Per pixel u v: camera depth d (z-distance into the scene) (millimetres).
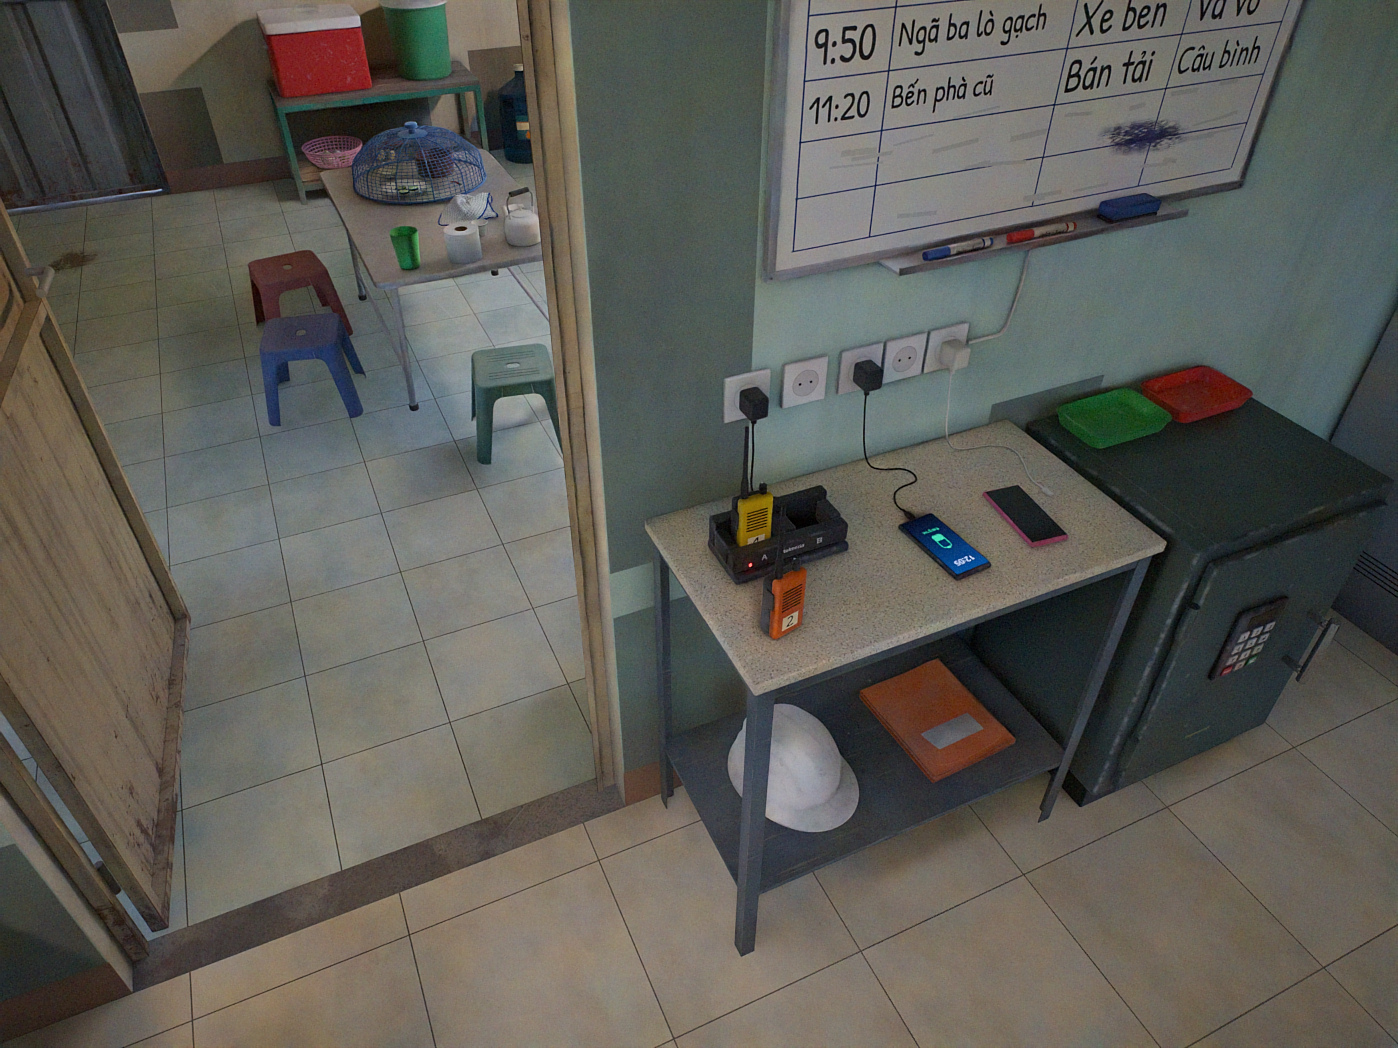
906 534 1630
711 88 1281
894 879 2018
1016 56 1435
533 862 2047
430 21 4789
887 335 1666
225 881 2012
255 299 3876
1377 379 2357
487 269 3167
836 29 1293
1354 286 2170
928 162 1479
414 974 1860
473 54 5294
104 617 2034
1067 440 1898
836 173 1422
